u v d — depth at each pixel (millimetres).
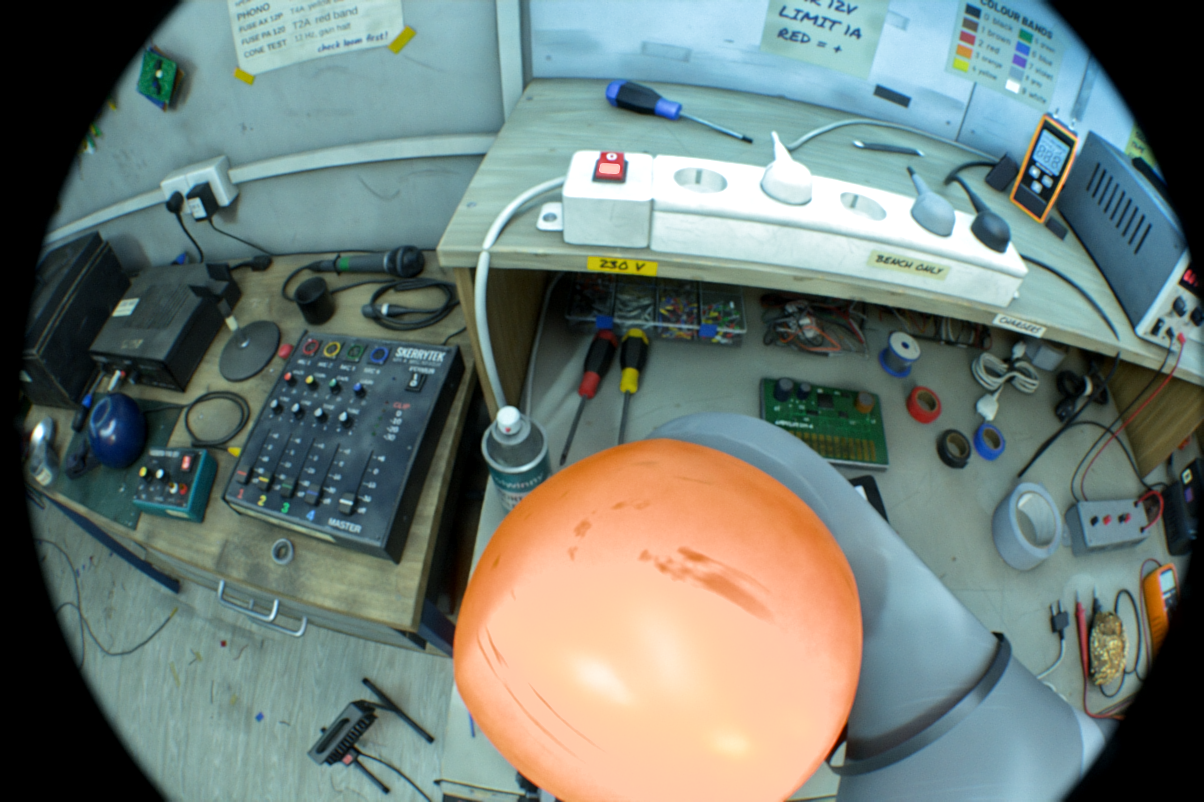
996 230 339
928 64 497
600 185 357
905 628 185
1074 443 654
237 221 791
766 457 187
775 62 550
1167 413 543
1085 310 393
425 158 712
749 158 479
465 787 413
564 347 728
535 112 530
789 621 107
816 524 155
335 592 521
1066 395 698
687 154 476
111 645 1029
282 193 749
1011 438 659
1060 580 522
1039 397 707
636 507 123
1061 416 674
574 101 549
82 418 610
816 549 135
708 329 703
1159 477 608
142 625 1106
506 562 120
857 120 563
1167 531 530
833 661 107
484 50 570
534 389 687
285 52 531
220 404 660
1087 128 471
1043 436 662
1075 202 470
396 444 579
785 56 540
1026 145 544
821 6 471
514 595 110
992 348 765
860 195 377
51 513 1250
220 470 597
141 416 586
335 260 796
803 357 730
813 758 97
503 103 639
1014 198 496
